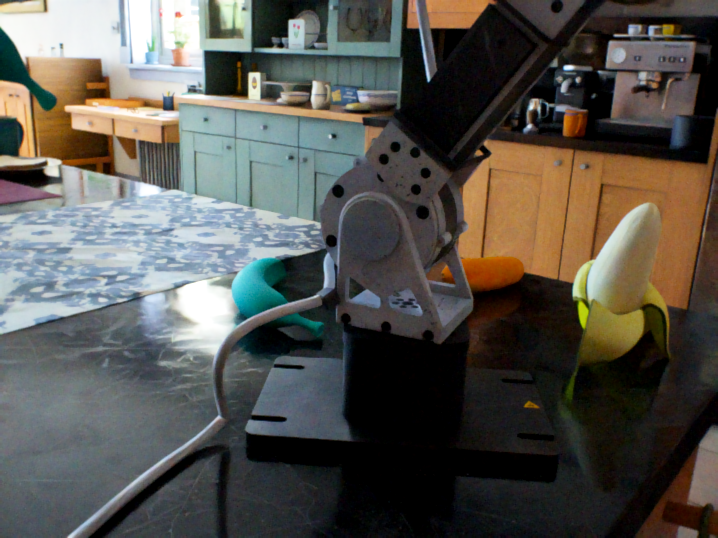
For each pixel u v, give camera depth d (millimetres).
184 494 418
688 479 662
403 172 435
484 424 491
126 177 5454
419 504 417
